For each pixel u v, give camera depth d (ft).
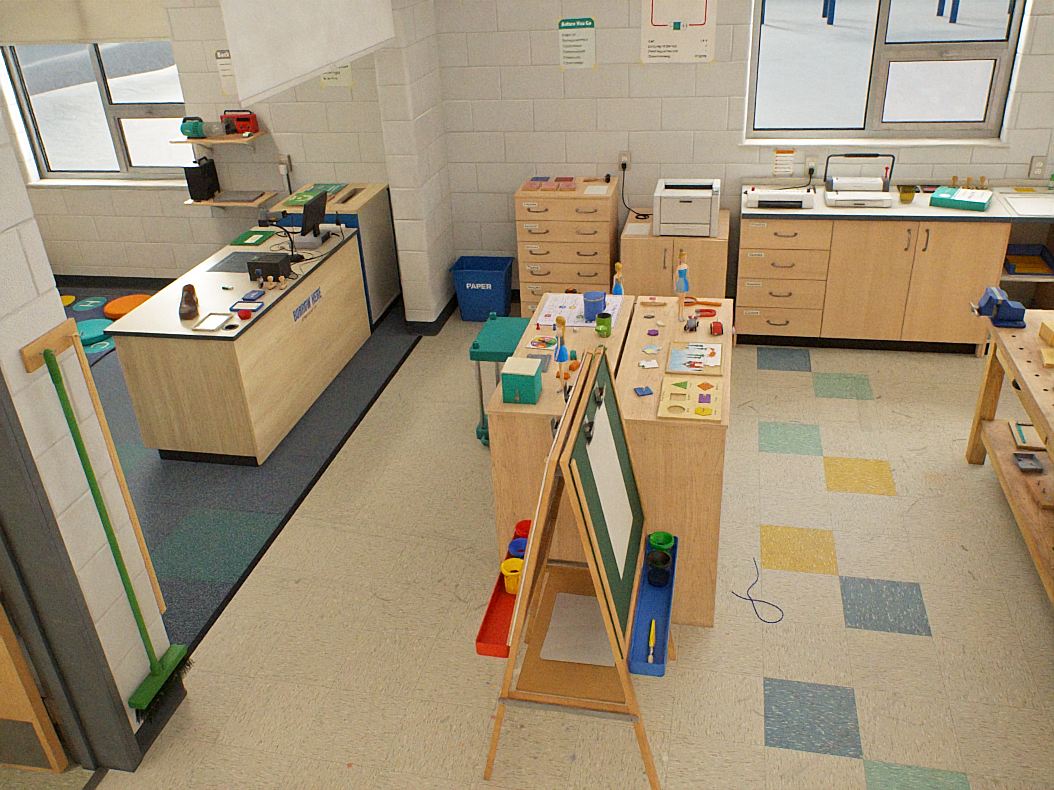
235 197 20.377
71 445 8.697
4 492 8.192
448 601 12.068
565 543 11.226
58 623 8.928
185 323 14.544
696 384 10.724
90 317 21.512
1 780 9.898
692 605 11.266
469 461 15.083
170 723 10.478
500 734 10.088
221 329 14.253
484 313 19.958
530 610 11.830
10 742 9.767
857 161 17.902
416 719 10.338
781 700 10.300
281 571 12.806
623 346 12.286
